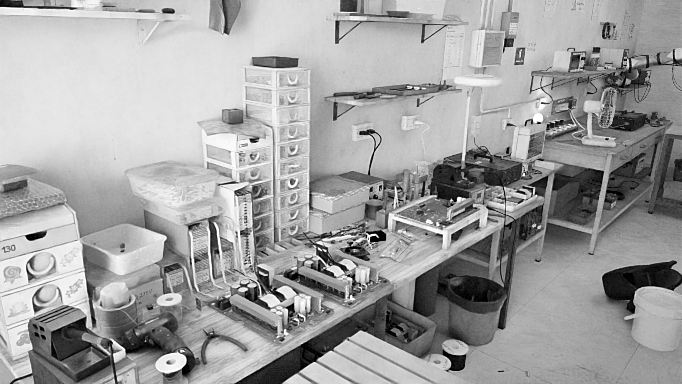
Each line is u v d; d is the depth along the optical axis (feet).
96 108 4.926
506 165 9.423
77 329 3.361
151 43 5.185
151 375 3.819
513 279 10.819
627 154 12.457
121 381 3.322
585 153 11.805
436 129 9.703
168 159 5.628
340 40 7.215
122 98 5.092
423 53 8.809
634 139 12.532
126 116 5.165
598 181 15.713
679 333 8.390
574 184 13.908
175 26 5.335
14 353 3.934
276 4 6.241
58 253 4.011
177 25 5.349
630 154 12.699
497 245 9.578
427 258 5.909
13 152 4.481
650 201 14.969
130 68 5.083
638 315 8.530
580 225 12.142
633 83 18.149
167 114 5.496
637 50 18.933
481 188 7.383
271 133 5.722
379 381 3.457
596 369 7.975
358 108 7.850
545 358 8.214
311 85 6.994
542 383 7.625
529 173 10.025
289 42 6.531
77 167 4.919
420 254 6.009
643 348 8.543
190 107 5.684
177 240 5.040
